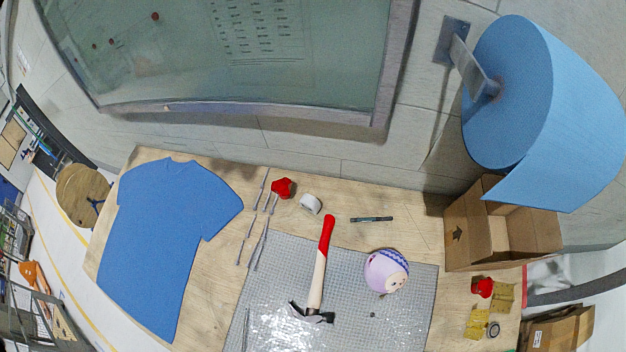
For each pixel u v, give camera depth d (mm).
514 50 149
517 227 534
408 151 554
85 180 1169
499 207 569
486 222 391
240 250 631
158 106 540
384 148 569
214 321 513
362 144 577
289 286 577
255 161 797
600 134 85
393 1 223
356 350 463
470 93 217
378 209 692
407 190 721
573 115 98
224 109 507
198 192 756
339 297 553
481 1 189
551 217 377
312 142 620
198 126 667
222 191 754
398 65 313
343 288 566
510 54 158
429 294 529
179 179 793
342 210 698
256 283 583
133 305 505
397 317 505
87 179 1192
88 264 569
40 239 1368
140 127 761
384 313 516
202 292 562
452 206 598
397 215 675
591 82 77
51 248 1331
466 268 471
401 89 395
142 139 866
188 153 874
